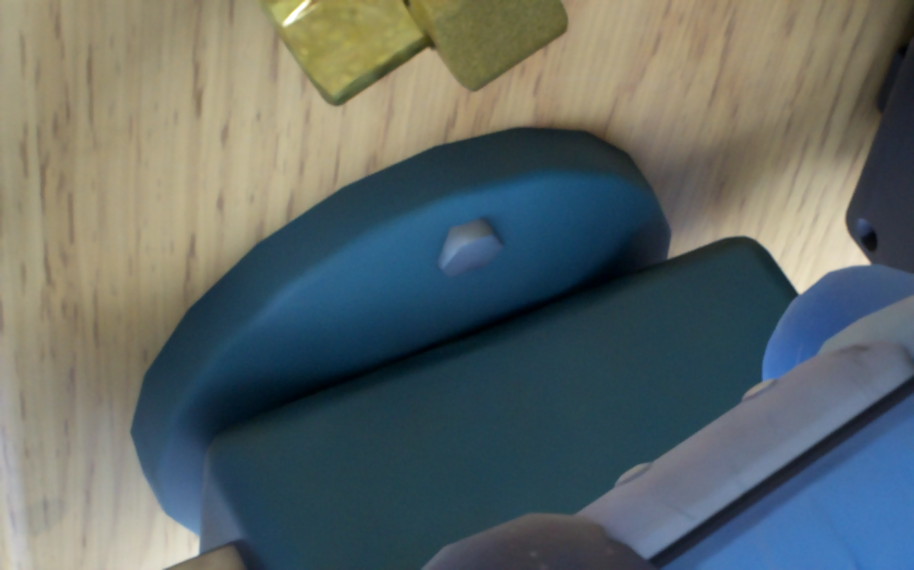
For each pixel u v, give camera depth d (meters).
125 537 0.464
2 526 0.438
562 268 0.420
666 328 0.422
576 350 0.415
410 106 0.383
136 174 0.357
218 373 0.399
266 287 0.392
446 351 0.411
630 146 0.437
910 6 0.450
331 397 0.401
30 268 0.363
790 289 0.434
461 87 0.386
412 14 0.290
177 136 0.354
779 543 0.101
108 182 0.354
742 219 0.493
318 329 0.398
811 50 0.443
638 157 0.443
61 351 0.390
